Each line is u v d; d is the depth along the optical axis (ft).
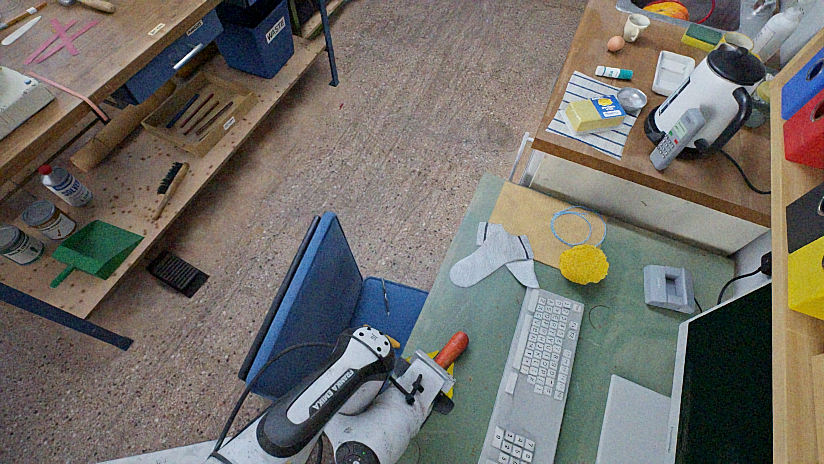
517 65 8.381
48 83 3.710
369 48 8.535
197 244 6.136
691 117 2.867
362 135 7.314
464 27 8.977
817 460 1.286
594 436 2.779
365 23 8.960
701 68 2.967
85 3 4.239
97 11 4.262
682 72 3.858
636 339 3.123
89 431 4.853
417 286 5.885
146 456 2.975
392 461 1.926
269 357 2.640
